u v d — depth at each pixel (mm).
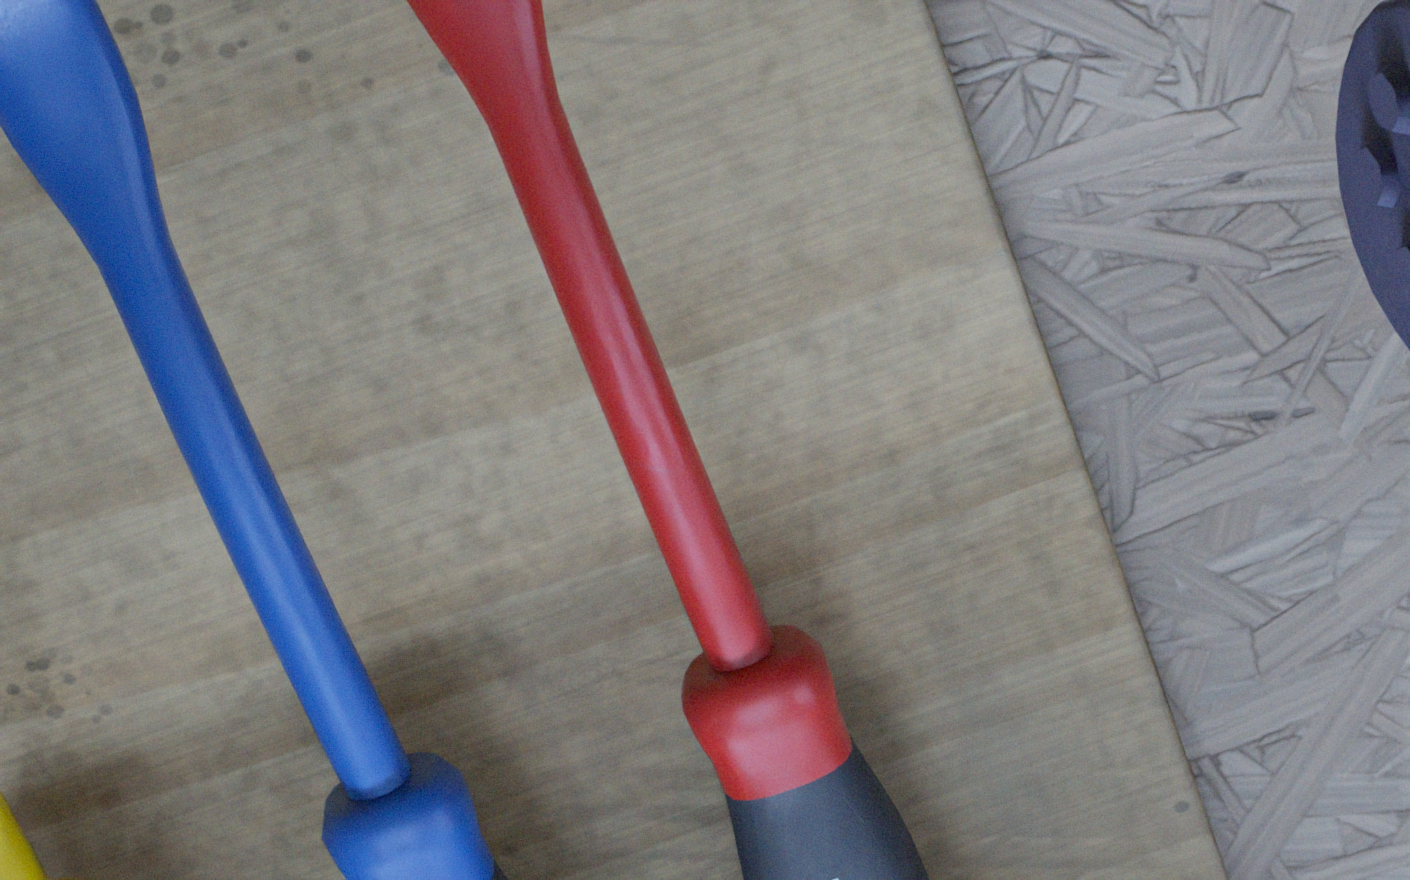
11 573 657
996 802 698
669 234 641
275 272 637
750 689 630
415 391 650
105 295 636
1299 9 651
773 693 630
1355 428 688
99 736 673
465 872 643
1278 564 699
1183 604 701
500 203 636
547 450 657
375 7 618
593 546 666
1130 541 694
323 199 632
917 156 639
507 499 661
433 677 675
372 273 639
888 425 661
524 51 581
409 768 639
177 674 669
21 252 631
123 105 581
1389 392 686
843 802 643
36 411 644
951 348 656
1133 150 659
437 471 657
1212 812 722
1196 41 651
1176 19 649
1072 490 671
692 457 613
